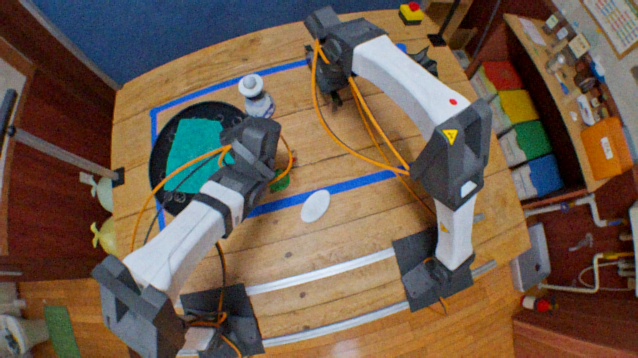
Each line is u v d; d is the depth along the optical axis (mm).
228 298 569
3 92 521
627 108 604
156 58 709
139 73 733
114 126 701
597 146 660
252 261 616
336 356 1337
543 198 1118
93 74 1207
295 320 585
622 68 558
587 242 949
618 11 424
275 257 620
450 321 1381
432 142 269
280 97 718
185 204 639
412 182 666
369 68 335
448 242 414
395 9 817
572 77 834
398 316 1396
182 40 689
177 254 241
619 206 755
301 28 783
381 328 1379
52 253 837
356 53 329
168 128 689
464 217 355
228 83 730
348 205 651
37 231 759
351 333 1373
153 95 726
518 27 884
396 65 301
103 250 1302
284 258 620
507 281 1431
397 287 605
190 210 297
